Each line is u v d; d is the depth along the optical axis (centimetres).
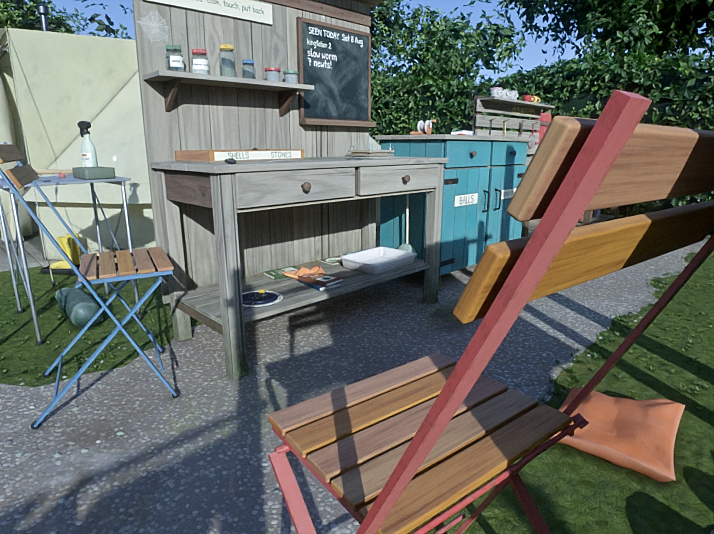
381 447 59.3
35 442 129.9
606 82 496.0
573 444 126.0
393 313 234.9
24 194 321.0
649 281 289.6
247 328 215.3
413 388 73.9
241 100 208.8
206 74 178.1
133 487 113.5
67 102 344.0
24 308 239.5
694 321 222.3
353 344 198.4
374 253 257.2
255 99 213.7
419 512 48.5
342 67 244.3
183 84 188.9
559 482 115.7
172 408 149.0
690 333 207.9
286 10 216.2
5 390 157.8
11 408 146.8
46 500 108.1
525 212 23.0
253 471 120.2
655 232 38.5
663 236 40.8
